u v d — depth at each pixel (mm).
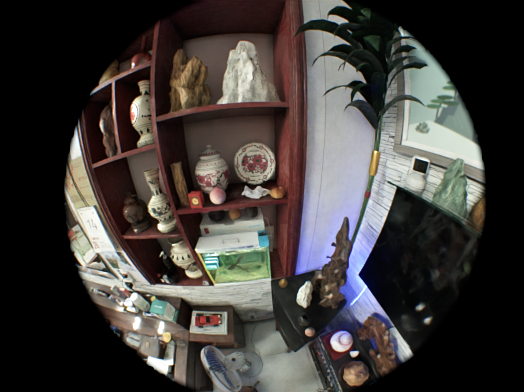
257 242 677
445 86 170
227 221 742
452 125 200
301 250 790
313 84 434
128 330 530
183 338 624
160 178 693
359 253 781
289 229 693
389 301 421
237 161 719
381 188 597
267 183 798
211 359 422
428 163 286
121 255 547
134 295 566
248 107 435
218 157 605
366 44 219
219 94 591
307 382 571
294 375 649
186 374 376
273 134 744
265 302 1013
